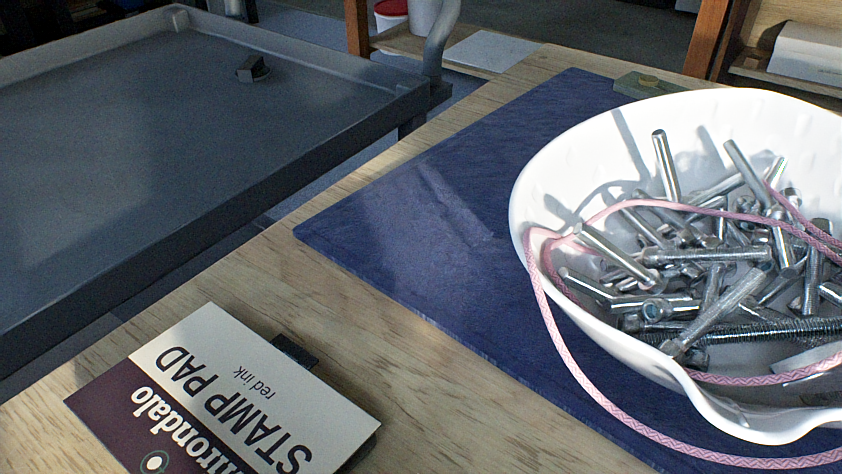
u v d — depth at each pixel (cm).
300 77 72.0
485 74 220.6
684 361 27.0
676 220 33.6
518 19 323.0
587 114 50.0
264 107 66.0
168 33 84.1
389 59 283.1
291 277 35.6
